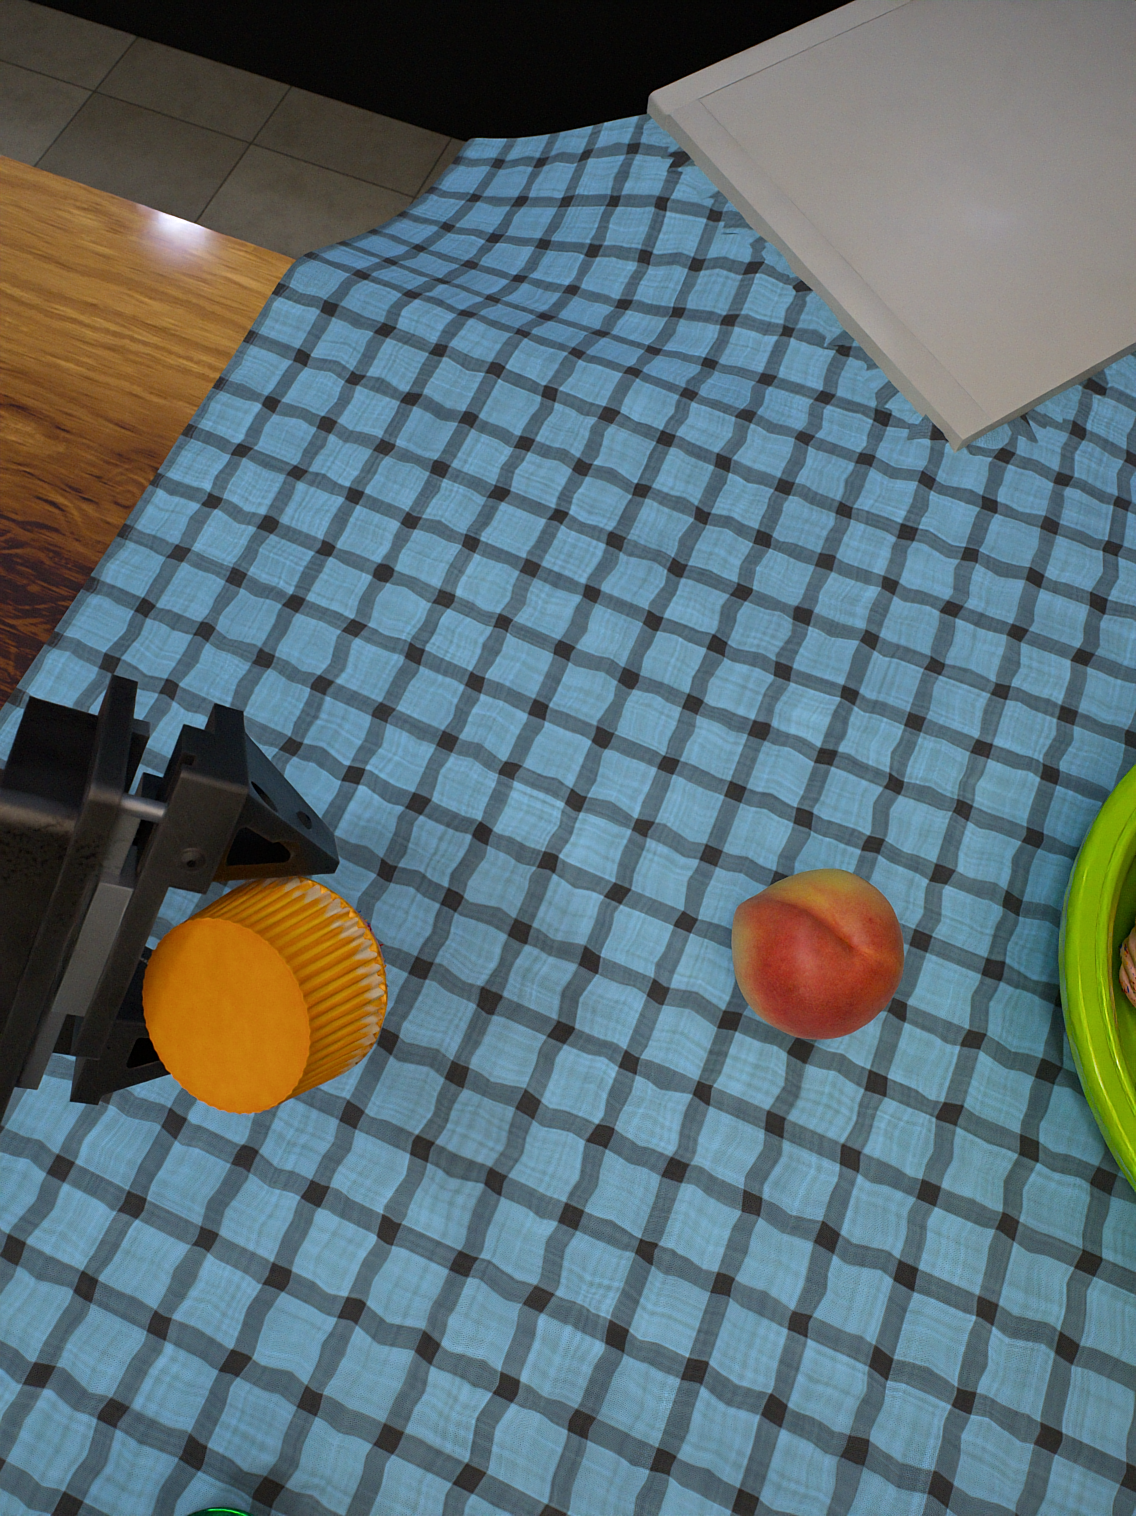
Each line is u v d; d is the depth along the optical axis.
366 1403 0.469
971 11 0.762
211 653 0.594
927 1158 0.507
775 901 0.485
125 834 0.249
